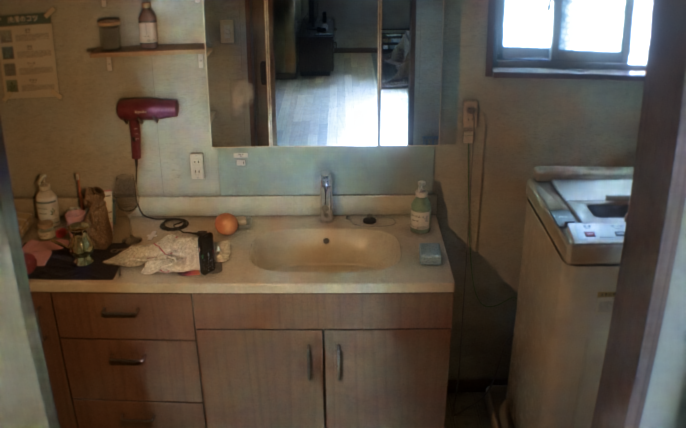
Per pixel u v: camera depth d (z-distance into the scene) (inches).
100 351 96.06
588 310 87.87
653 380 36.17
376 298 92.58
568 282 86.81
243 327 94.34
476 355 119.84
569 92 103.11
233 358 96.16
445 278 92.14
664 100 32.30
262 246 103.78
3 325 33.10
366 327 94.18
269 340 95.04
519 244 112.20
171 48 97.75
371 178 107.85
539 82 102.63
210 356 96.08
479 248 112.50
